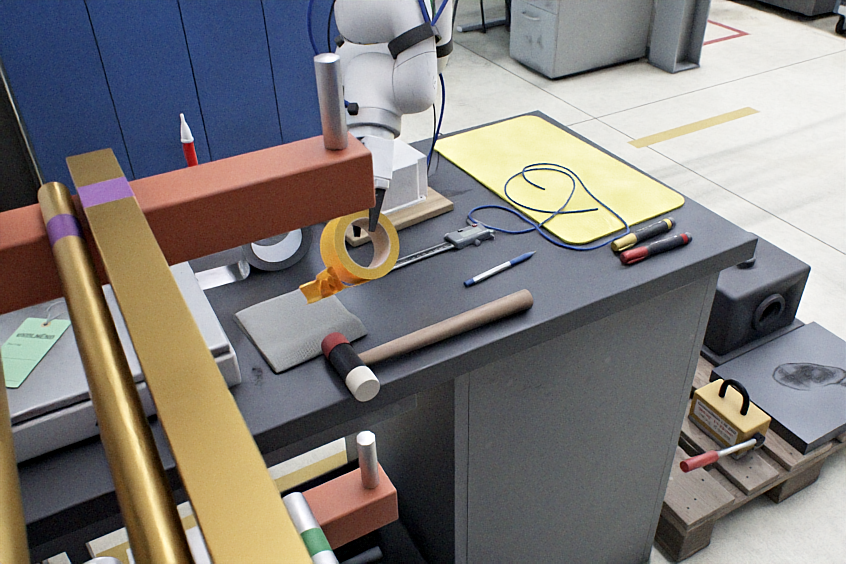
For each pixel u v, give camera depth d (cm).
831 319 244.4
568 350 117.1
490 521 131.5
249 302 109.0
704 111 380.1
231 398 32.1
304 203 57.2
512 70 432.2
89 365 35.9
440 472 124.7
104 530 89.6
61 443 85.3
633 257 114.3
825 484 191.2
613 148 348.4
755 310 202.7
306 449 99.6
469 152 145.8
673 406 142.8
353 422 101.4
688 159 337.8
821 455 183.5
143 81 250.9
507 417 118.2
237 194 54.1
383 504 81.3
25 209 51.7
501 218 126.5
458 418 112.2
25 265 49.2
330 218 59.1
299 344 99.2
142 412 33.8
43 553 86.9
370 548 155.5
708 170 329.0
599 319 110.1
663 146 349.0
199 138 270.2
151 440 32.4
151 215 51.7
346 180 58.0
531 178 136.7
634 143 352.0
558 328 106.4
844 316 245.5
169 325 36.3
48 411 82.9
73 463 85.2
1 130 279.3
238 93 268.8
